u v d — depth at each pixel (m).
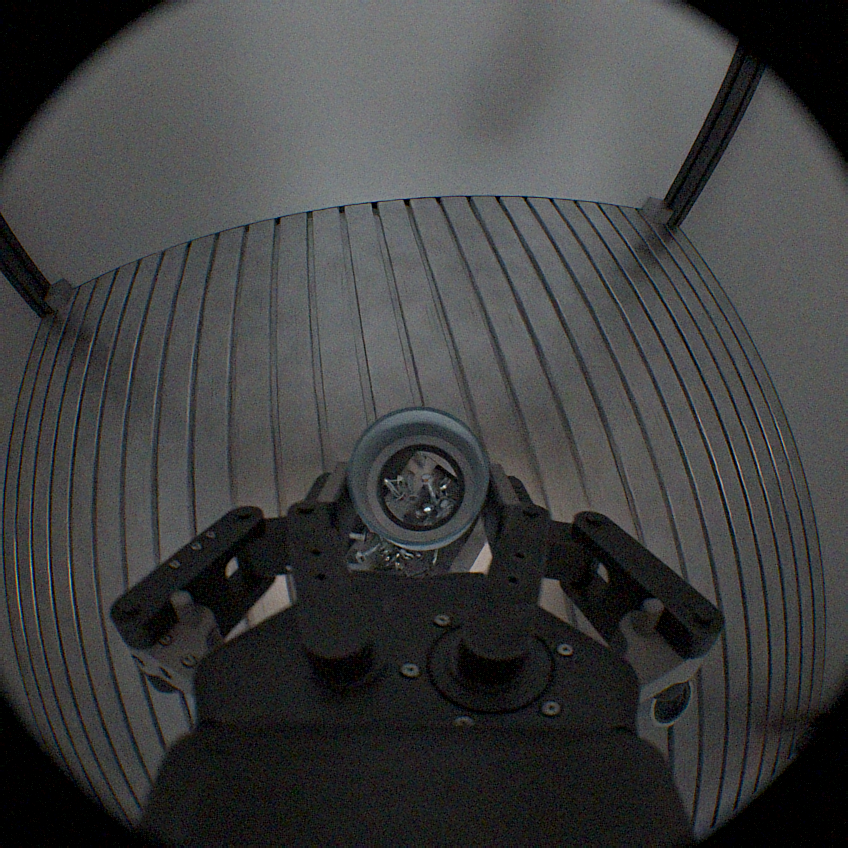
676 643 0.061
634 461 0.367
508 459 0.361
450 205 0.501
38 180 0.220
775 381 0.426
